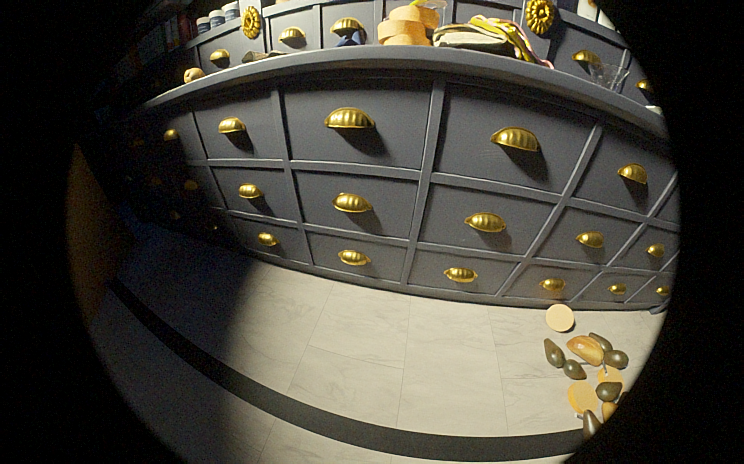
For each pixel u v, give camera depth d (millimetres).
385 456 301
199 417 306
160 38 464
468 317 630
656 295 413
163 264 743
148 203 842
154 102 396
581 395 319
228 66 519
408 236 525
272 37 450
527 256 465
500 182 378
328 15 398
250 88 363
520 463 242
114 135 572
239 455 261
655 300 428
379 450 313
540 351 485
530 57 228
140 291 587
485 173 377
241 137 451
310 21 413
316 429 347
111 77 591
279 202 559
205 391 368
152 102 397
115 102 672
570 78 208
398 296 716
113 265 623
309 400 406
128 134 543
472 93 296
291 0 372
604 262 411
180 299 605
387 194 463
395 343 561
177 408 304
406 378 468
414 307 675
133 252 777
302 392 422
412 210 474
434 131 349
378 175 433
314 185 494
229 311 605
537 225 411
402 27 268
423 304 685
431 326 609
